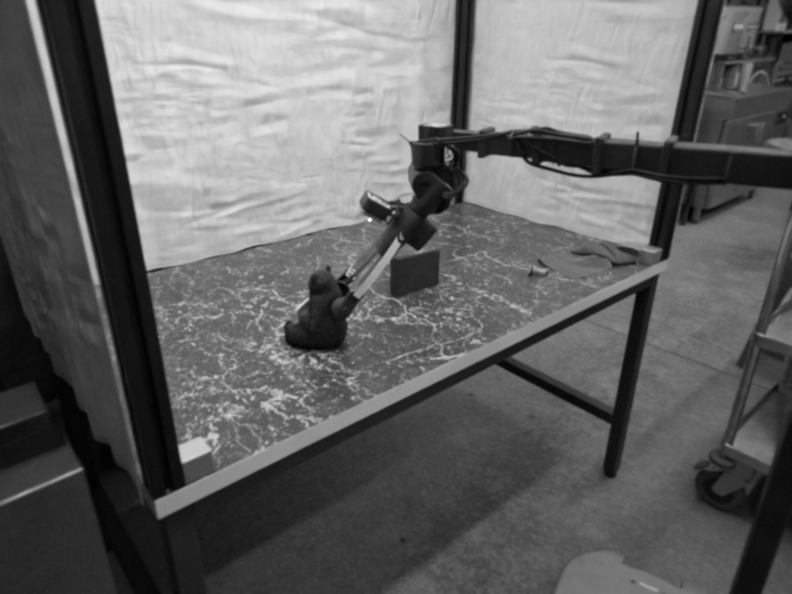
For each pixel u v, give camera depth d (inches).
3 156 32.51
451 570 57.21
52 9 19.42
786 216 168.56
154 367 25.79
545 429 77.59
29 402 30.85
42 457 27.62
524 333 45.14
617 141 34.05
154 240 54.79
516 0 64.33
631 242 61.32
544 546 59.93
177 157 53.24
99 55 20.69
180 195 54.47
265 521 62.90
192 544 30.84
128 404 26.66
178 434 32.65
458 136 38.95
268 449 31.68
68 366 33.72
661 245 56.95
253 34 54.37
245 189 59.17
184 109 52.56
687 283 123.33
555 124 64.52
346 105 63.28
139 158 51.60
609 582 48.77
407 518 63.29
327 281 39.49
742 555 37.98
